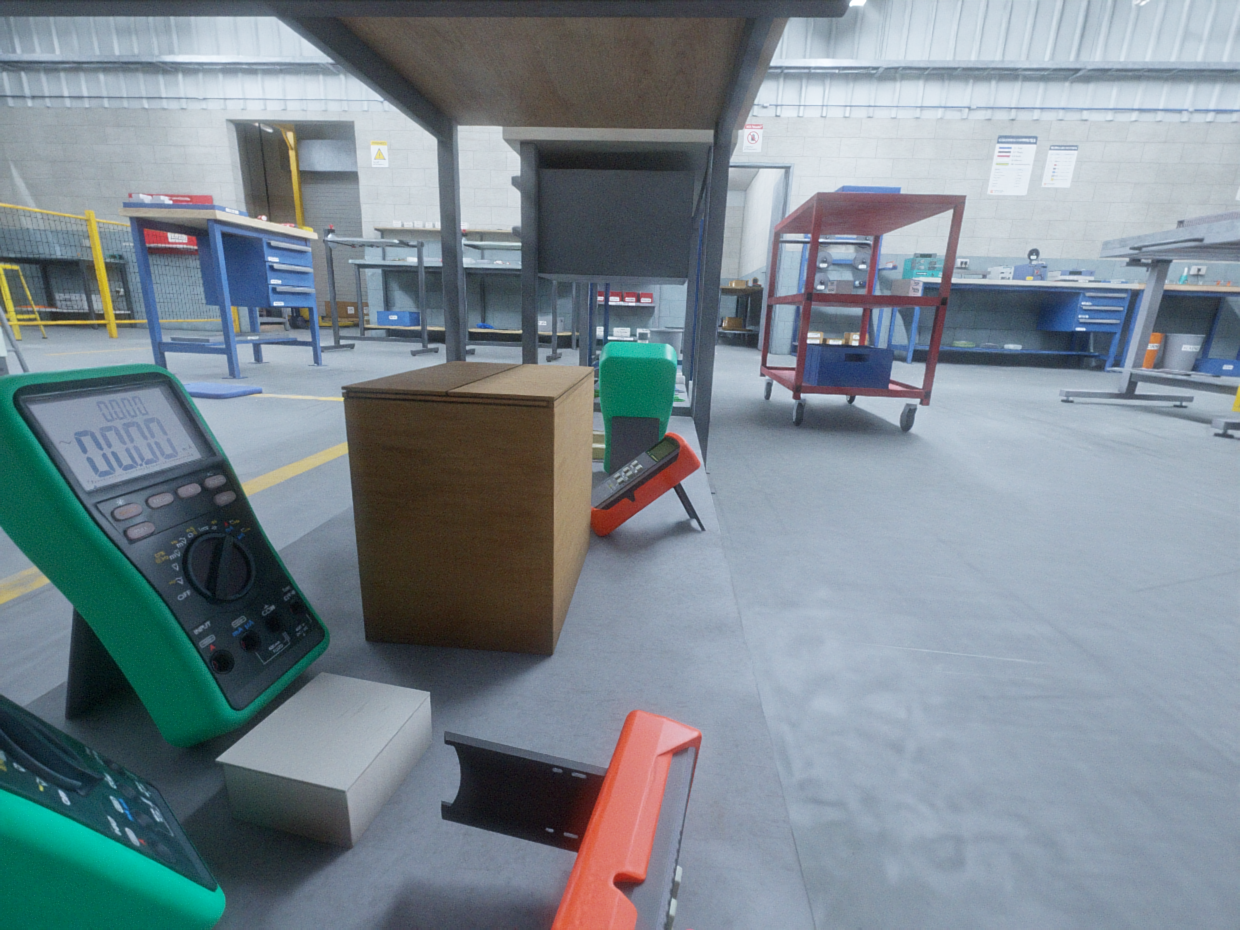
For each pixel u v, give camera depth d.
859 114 6.317
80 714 0.361
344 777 0.277
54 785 0.194
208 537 0.350
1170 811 0.551
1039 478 1.744
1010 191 6.392
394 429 0.402
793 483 1.596
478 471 0.405
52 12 0.204
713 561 0.619
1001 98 6.171
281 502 1.300
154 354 3.254
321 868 0.269
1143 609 0.948
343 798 0.271
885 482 1.640
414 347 6.065
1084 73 5.967
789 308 6.903
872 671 0.754
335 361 4.371
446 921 0.248
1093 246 6.468
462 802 0.270
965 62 5.862
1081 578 1.057
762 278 8.962
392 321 6.833
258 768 0.280
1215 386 2.930
